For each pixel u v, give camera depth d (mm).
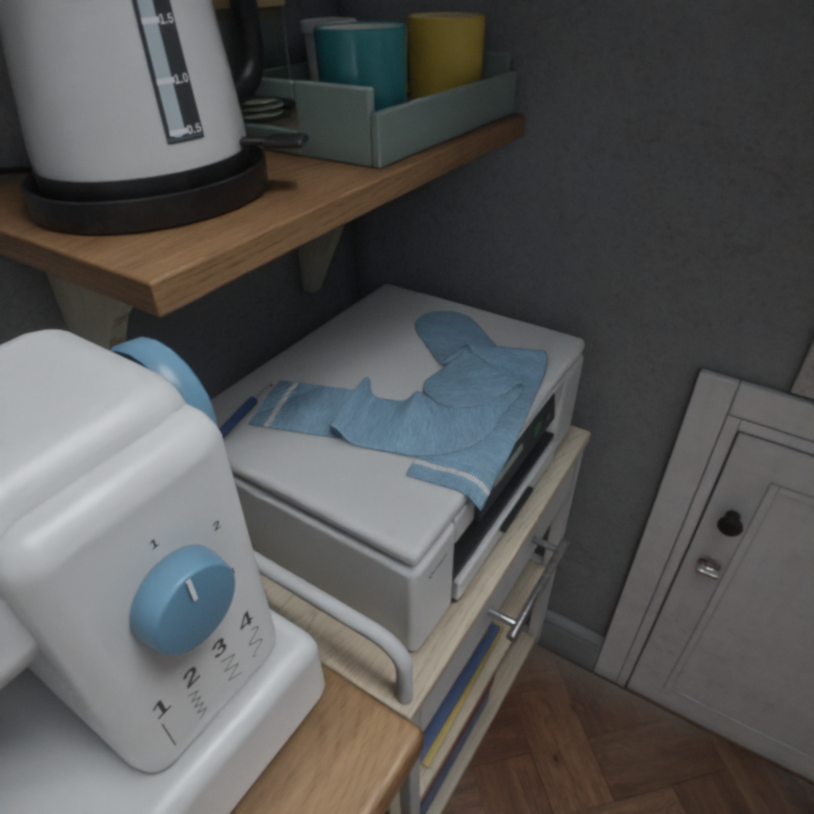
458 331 774
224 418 639
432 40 583
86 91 349
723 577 894
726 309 703
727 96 590
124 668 250
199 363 777
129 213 381
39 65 343
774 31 540
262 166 445
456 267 888
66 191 386
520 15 656
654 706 1148
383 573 526
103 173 375
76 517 211
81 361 258
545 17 643
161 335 710
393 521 521
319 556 578
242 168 436
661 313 751
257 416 637
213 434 256
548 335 768
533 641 1160
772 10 532
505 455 592
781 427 726
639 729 1113
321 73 506
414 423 611
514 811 1007
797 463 738
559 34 645
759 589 871
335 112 492
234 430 622
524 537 706
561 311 830
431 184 836
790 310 663
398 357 730
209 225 401
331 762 379
